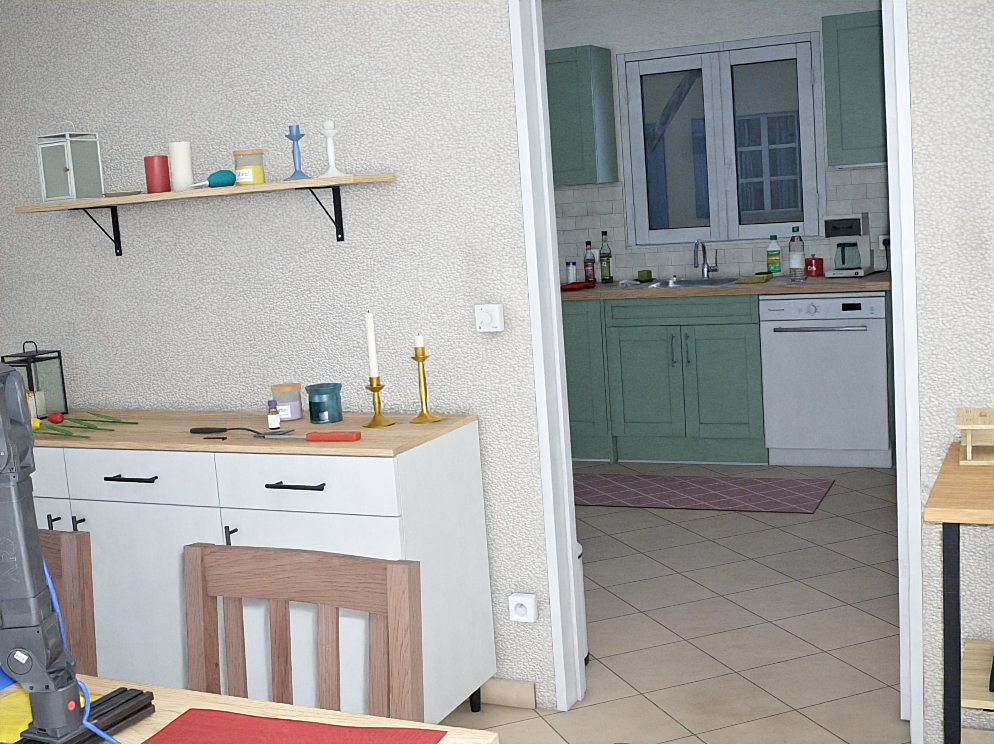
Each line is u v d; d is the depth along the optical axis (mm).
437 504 3124
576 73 6433
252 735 1570
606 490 5840
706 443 6244
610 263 6757
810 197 6345
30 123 3864
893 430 5771
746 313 5991
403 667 1702
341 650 3083
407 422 3272
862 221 5932
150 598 3332
